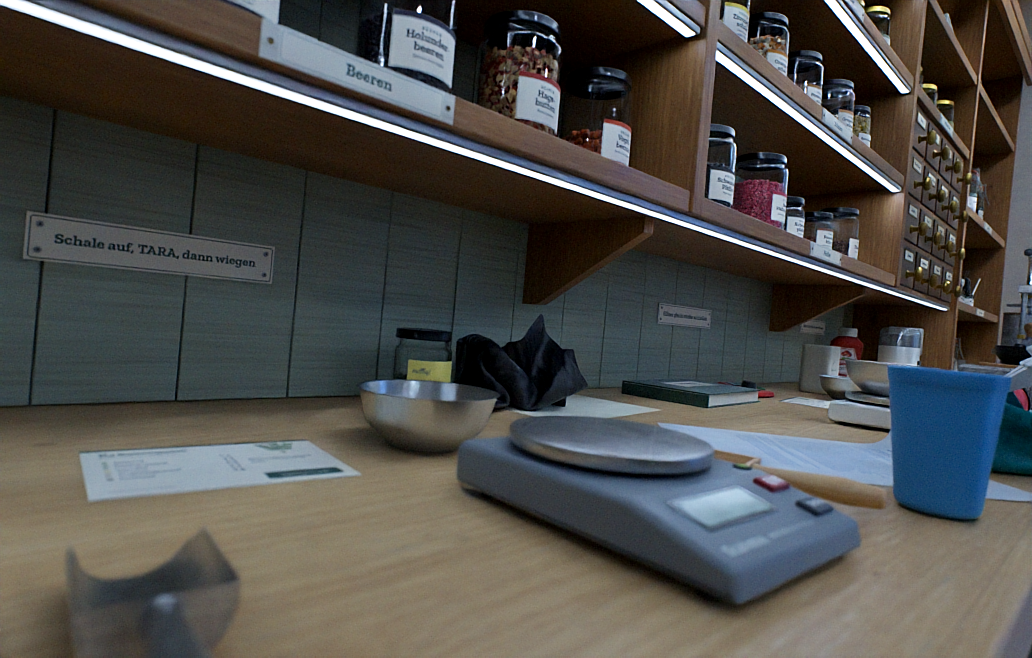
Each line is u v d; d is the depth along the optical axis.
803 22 1.091
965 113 1.790
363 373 0.728
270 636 0.197
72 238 0.519
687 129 0.720
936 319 1.807
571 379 0.731
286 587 0.231
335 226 0.691
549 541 0.304
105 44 0.359
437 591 0.239
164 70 0.393
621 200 0.638
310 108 0.445
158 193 0.564
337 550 0.270
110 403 0.552
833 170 1.242
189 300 0.588
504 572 0.262
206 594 0.178
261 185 0.630
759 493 0.324
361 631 0.205
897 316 1.879
